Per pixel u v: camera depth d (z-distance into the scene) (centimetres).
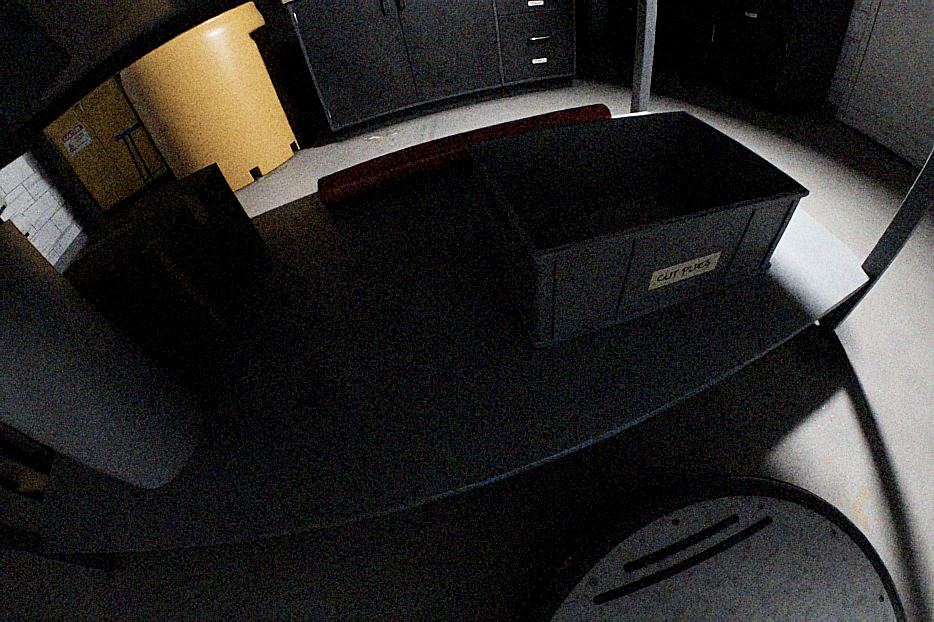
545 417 46.2
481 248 71.0
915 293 66.3
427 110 194.7
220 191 69.9
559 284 42.0
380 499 41.4
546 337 50.7
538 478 60.4
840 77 140.9
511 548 52.7
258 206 153.4
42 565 44.8
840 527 24.6
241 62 139.8
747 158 50.9
